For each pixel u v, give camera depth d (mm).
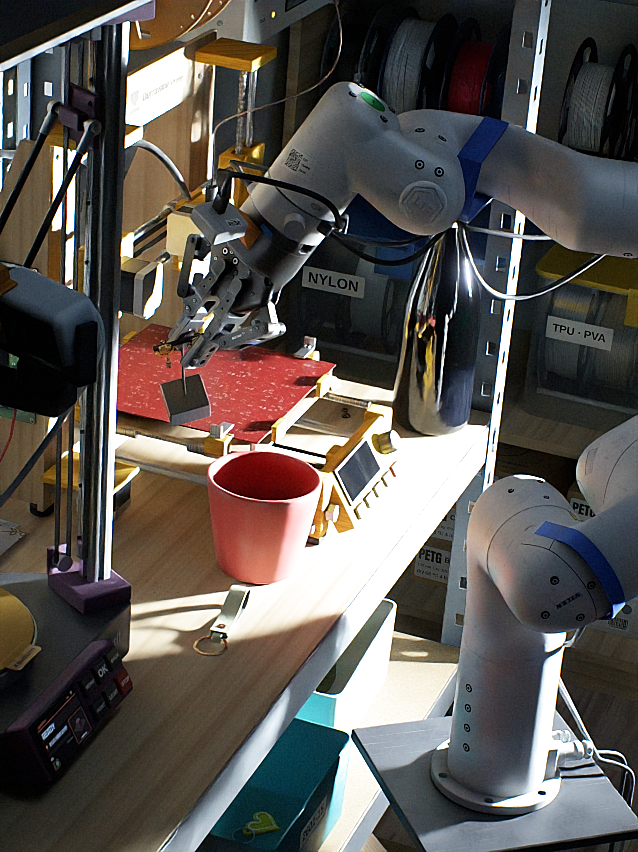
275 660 1844
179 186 2040
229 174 1755
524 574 1799
